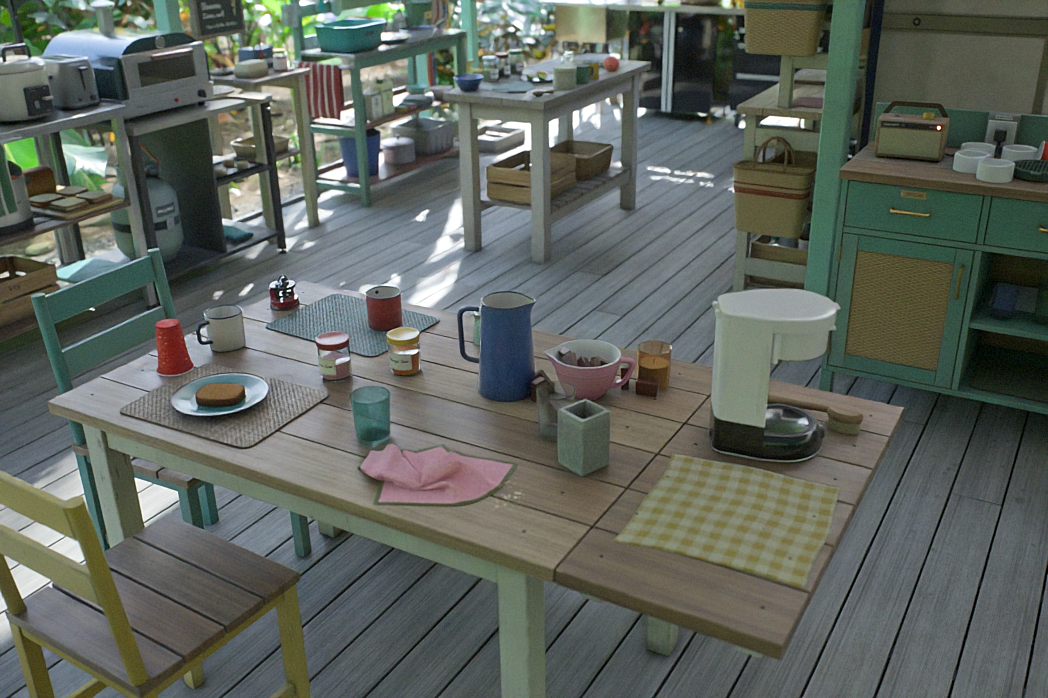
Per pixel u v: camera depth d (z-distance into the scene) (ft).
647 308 14.713
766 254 13.894
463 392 7.016
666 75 25.439
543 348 7.650
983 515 9.818
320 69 18.612
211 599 6.531
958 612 8.538
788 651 8.150
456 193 20.356
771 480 5.914
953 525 9.677
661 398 6.877
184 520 8.060
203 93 15.131
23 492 5.457
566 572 5.169
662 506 5.690
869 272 10.918
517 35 33.320
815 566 5.176
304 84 17.602
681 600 4.952
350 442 6.418
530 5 30.272
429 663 8.107
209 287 15.840
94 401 7.003
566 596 8.832
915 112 11.386
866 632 8.337
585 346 7.062
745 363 5.901
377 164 20.056
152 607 6.470
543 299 15.112
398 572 9.188
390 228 18.374
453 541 5.490
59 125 13.041
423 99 20.648
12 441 11.519
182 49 14.670
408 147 20.792
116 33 14.610
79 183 20.157
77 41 14.455
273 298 8.417
